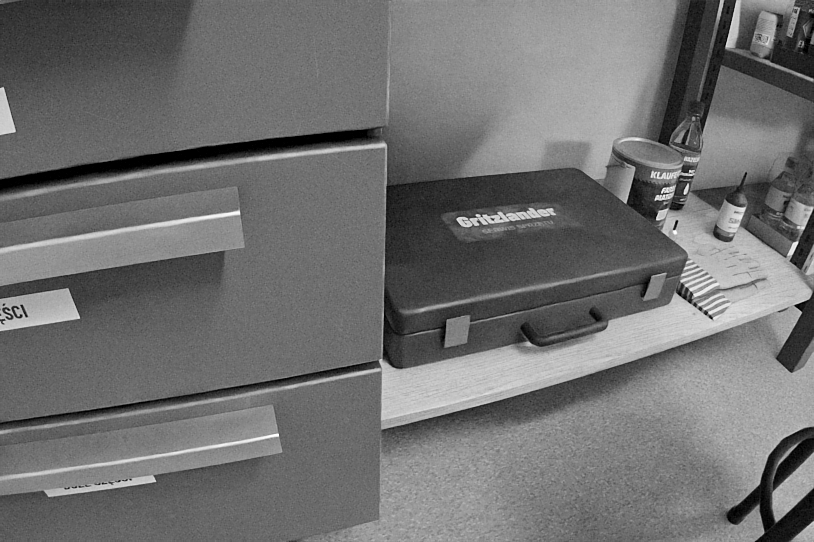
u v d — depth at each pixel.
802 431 0.489
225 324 0.362
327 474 0.501
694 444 0.774
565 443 0.787
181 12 0.243
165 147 0.281
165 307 0.339
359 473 0.517
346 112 0.305
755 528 0.635
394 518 0.678
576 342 0.725
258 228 0.329
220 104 0.278
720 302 0.795
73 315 0.317
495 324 0.679
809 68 0.932
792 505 0.659
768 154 1.427
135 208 0.284
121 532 0.463
